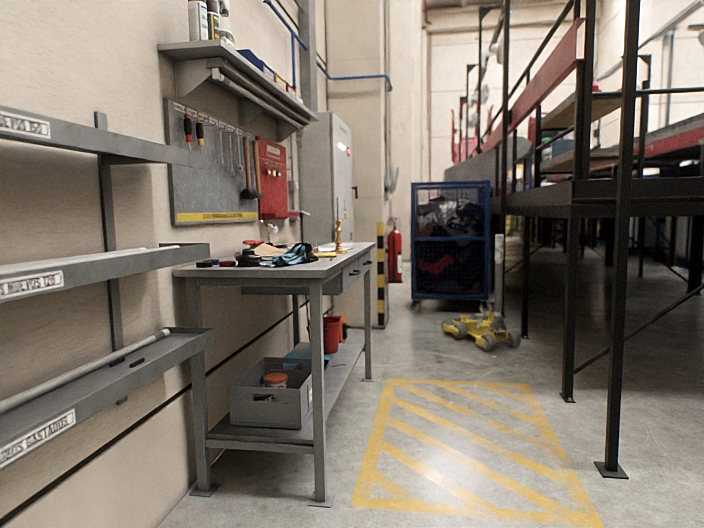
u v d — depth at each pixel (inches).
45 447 47.87
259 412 76.17
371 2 165.00
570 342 107.57
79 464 53.06
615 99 111.98
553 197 118.54
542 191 130.68
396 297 241.75
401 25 390.50
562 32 814.21
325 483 72.24
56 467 49.27
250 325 101.10
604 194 102.47
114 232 57.37
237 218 92.54
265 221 109.89
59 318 49.61
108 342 57.08
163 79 68.48
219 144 84.73
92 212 54.35
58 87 49.40
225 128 82.25
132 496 61.70
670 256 343.40
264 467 82.55
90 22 53.96
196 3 67.23
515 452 86.18
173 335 66.47
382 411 104.75
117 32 58.54
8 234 43.65
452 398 111.30
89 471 53.99
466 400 110.00
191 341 60.52
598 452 85.69
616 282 75.35
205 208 79.62
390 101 398.92
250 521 68.17
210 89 82.81
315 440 71.14
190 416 76.32
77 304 52.11
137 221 62.58
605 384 118.45
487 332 151.01
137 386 49.54
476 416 101.42
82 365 52.87
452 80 852.29
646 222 404.02
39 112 47.03
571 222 104.59
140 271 49.99
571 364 108.10
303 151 135.17
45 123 37.73
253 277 69.85
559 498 72.33
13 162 44.15
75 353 51.84
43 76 47.50
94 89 54.62
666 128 262.34
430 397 112.12
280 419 75.71
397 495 73.79
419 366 134.48
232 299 92.06
